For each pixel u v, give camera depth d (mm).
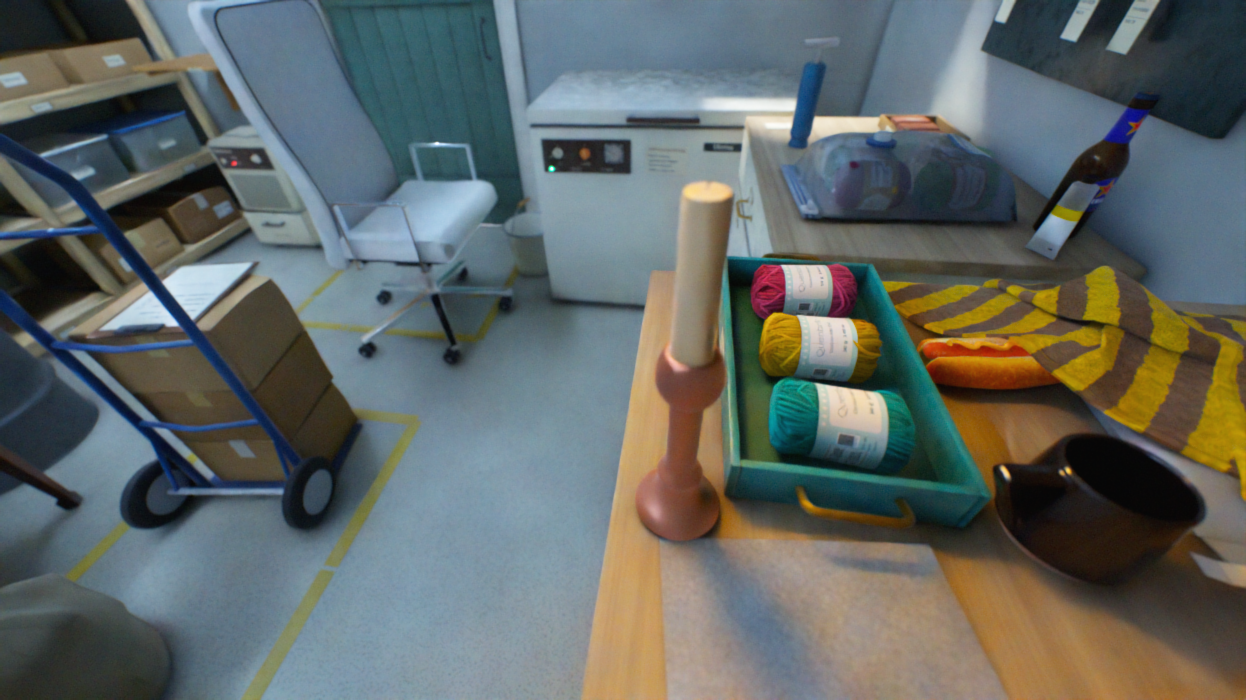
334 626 1157
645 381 538
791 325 490
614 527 405
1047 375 478
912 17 1599
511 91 2220
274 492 1337
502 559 1264
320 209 1541
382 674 1075
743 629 338
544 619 1147
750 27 1894
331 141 1584
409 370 1854
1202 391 446
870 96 1915
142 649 1029
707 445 466
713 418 492
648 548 390
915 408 467
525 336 1982
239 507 1421
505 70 2163
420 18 2114
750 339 576
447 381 1797
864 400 407
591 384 1752
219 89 2478
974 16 1247
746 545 384
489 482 1450
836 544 381
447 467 1498
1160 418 427
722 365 308
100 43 2295
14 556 1345
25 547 1364
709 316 279
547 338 1966
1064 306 532
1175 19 719
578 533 1311
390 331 2049
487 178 2557
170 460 1372
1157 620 337
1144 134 766
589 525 1328
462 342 1971
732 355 493
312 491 1311
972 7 1260
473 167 1897
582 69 2107
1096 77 844
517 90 2200
